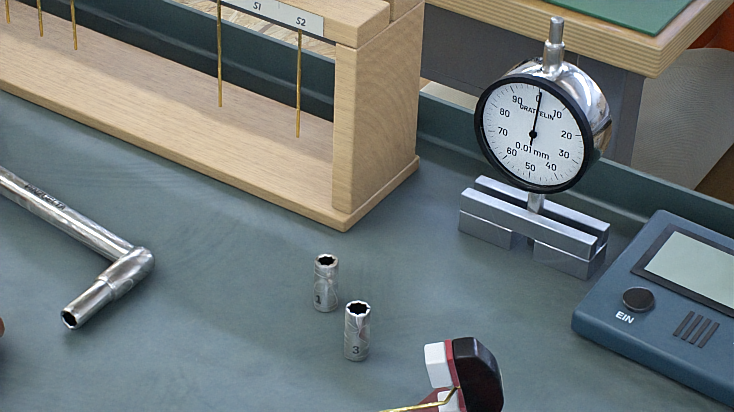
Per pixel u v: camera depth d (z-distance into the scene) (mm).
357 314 697
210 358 699
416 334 717
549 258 758
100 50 893
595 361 706
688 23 1136
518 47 1245
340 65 730
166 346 704
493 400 647
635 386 694
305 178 799
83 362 694
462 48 1276
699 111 1829
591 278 754
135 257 733
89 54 889
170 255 757
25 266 746
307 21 728
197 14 898
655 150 1764
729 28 2393
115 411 670
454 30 1272
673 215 748
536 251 760
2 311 720
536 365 703
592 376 698
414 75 780
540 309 734
